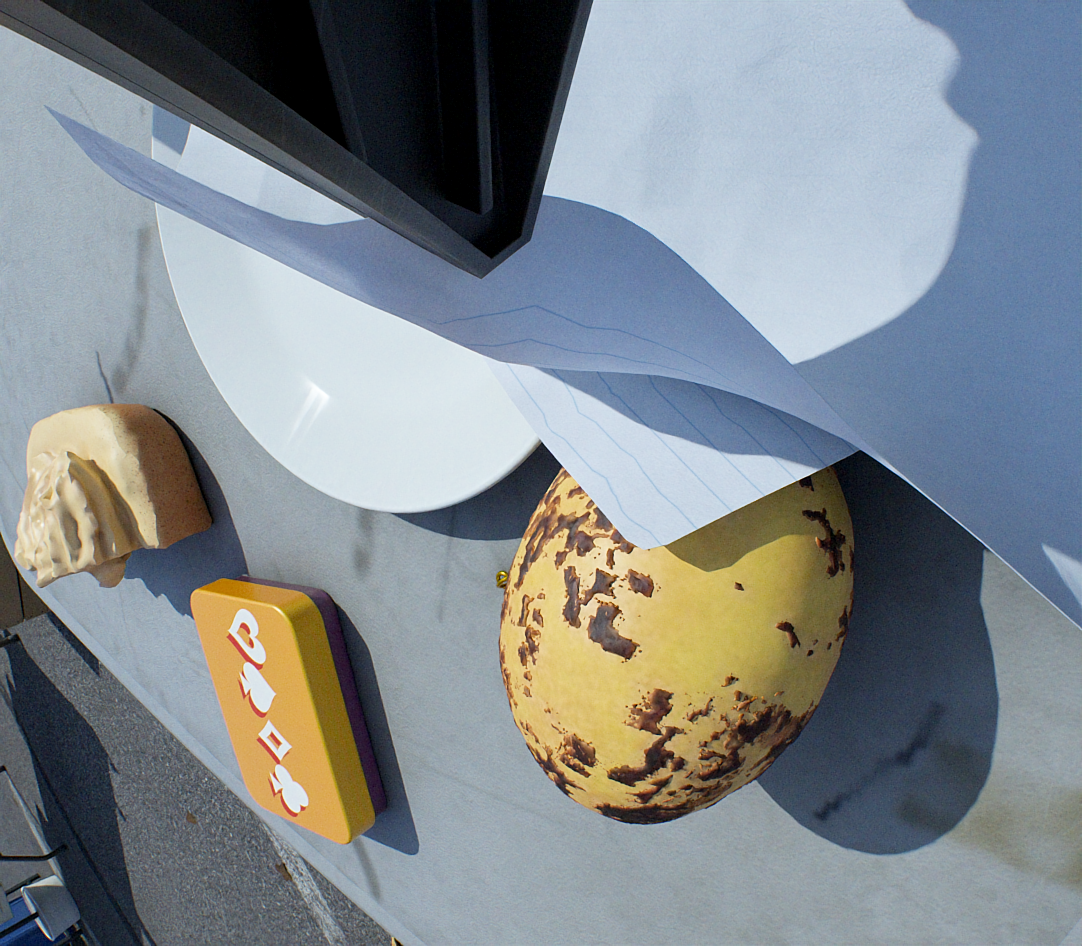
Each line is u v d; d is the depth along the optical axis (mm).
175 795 2438
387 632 293
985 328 147
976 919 186
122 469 319
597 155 160
